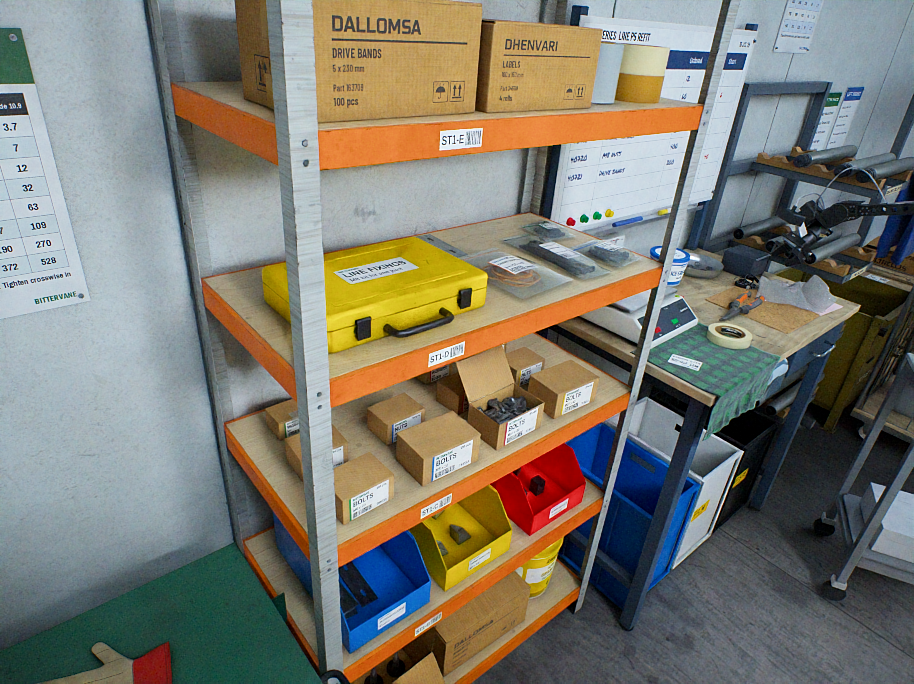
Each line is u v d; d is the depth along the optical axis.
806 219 1.900
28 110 0.855
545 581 1.781
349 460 1.195
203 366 1.214
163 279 1.087
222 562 1.228
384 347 0.926
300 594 1.327
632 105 1.070
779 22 2.086
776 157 2.205
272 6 0.595
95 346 1.059
